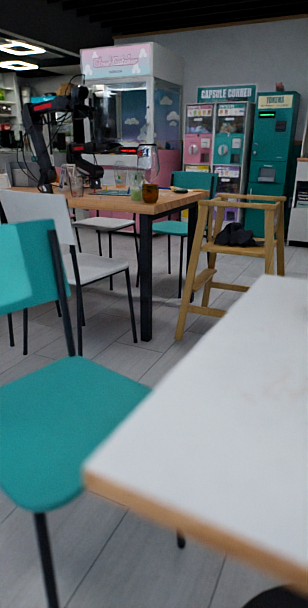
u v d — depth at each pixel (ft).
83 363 3.465
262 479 1.072
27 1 20.394
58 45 22.890
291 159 14.028
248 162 14.382
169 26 25.471
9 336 6.883
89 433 2.624
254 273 11.045
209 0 21.672
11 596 3.095
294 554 0.876
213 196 9.341
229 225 6.824
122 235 15.575
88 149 7.826
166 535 3.590
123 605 3.041
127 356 6.629
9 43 21.959
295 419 1.310
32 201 5.166
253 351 1.742
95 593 3.121
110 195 7.167
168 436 1.228
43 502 2.118
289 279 2.697
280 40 13.159
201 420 1.301
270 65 13.533
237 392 1.451
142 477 1.075
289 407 1.370
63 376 3.268
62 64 27.799
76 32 24.039
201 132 14.149
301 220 13.537
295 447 1.187
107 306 8.683
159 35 14.726
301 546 0.893
